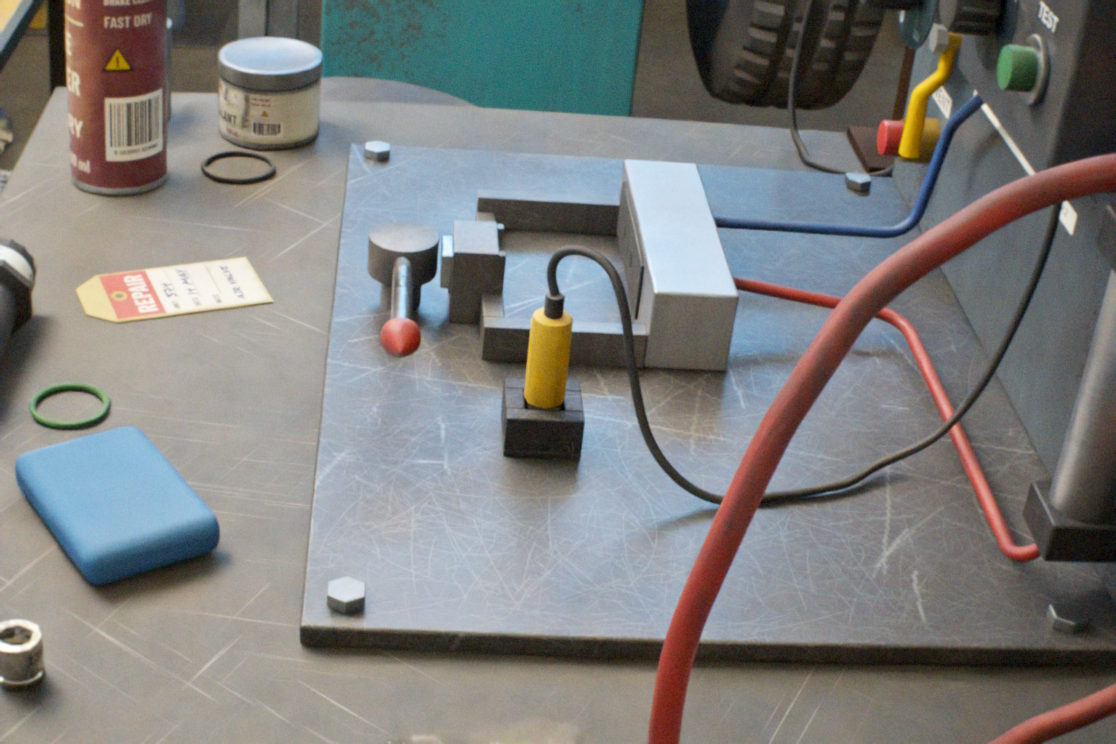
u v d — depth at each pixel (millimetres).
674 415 959
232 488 883
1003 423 984
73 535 804
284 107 1228
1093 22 758
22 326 1002
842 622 813
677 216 1062
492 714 755
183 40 3675
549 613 801
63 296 1036
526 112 1346
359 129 1289
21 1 1569
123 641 772
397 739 736
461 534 847
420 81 2496
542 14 2453
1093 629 823
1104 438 790
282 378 978
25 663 729
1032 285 891
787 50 2482
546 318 887
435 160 1223
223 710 740
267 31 2894
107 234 1110
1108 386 778
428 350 996
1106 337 772
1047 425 945
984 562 864
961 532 886
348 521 848
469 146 1280
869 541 872
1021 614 829
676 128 1346
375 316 1024
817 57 2488
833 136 1363
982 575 855
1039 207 567
